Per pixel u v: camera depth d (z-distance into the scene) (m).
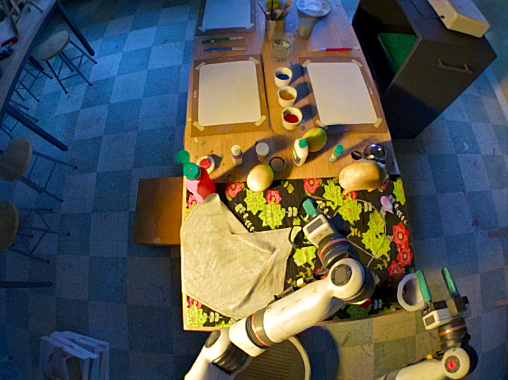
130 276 1.487
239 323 0.477
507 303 1.144
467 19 0.646
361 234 0.760
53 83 2.010
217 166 0.849
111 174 1.685
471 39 0.727
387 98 1.111
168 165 1.673
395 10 1.144
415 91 1.036
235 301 0.725
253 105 0.899
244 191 0.820
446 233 1.432
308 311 0.388
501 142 1.581
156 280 1.474
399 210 0.771
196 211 0.809
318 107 0.884
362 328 1.323
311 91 0.905
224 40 1.007
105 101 1.873
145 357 1.344
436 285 1.348
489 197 1.468
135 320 1.411
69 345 1.175
